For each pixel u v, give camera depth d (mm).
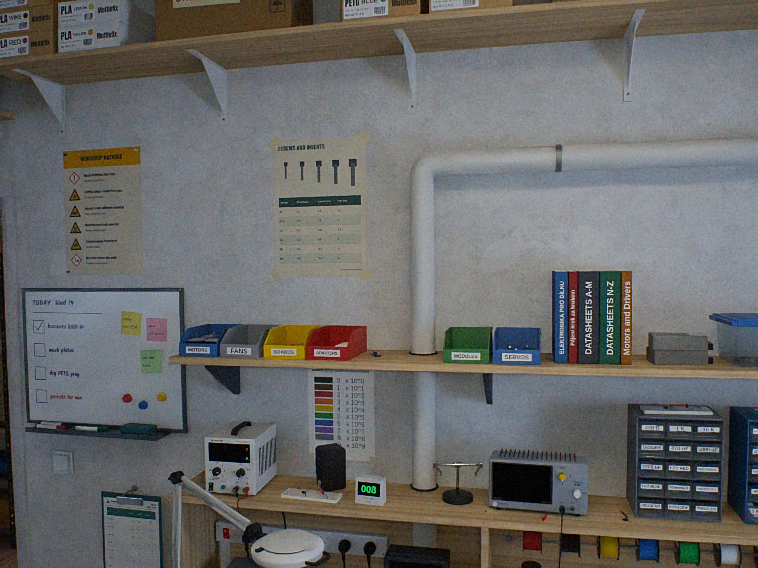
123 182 2093
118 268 2111
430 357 1759
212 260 2035
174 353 2069
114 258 2113
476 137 1834
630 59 1680
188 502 1789
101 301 2122
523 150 1722
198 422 2072
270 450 1893
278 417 2009
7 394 3889
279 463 2015
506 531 1845
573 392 1806
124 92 2079
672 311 1737
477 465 1726
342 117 1919
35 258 2184
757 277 1685
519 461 1642
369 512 1671
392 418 1926
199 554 1936
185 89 2030
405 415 1917
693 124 1704
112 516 2129
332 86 1922
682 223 1721
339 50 1827
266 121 1974
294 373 1990
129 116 2079
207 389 2059
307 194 1954
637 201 1745
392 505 1712
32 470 2228
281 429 2008
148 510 2098
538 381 1826
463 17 1583
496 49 1810
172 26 1761
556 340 1629
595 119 1759
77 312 2145
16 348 2202
